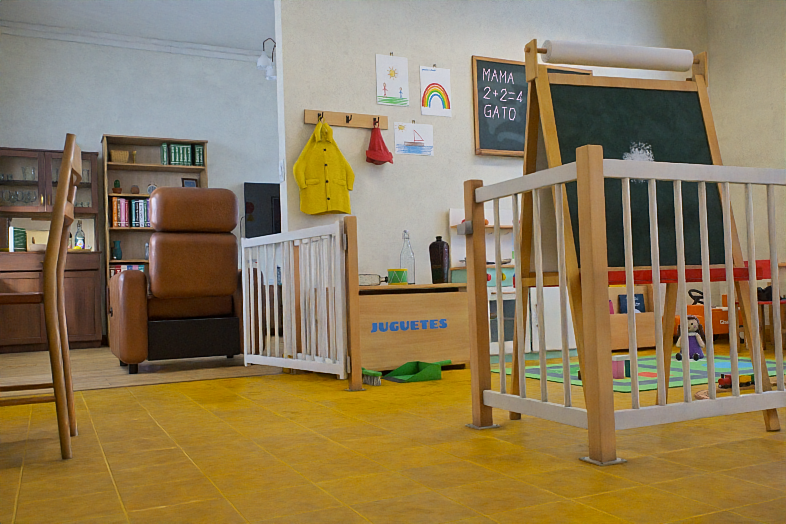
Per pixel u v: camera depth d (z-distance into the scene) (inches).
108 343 274.59
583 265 69.96
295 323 153.71
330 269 127.97
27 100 274.34
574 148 82.64
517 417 92.03
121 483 67.13
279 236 142.41
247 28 284.42
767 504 54.60
